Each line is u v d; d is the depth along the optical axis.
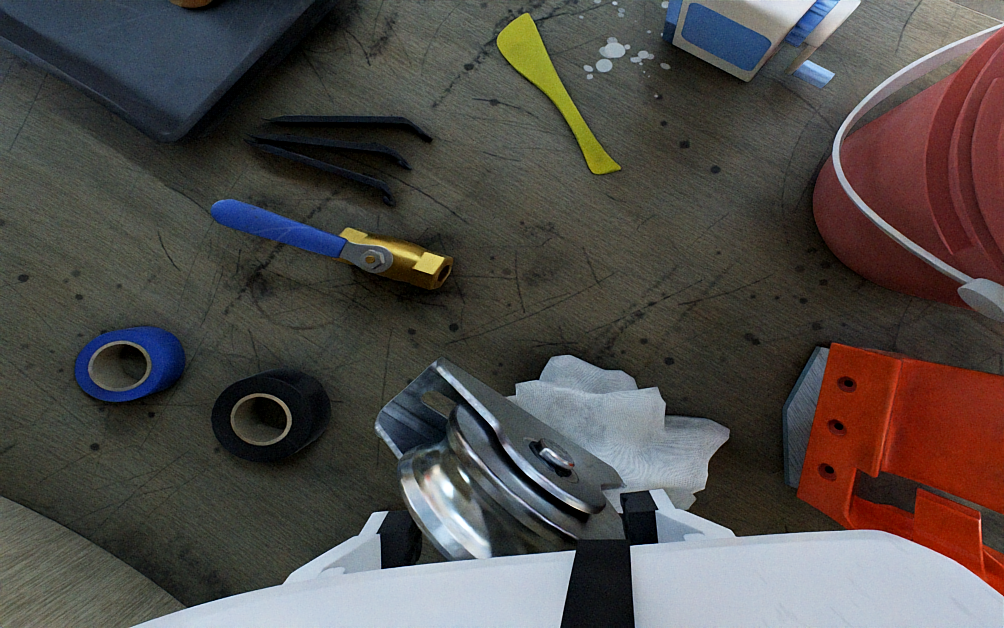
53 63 0.378
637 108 0.365
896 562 0.125
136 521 0.398
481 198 0.376
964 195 0.171
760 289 0.352
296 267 0.390
